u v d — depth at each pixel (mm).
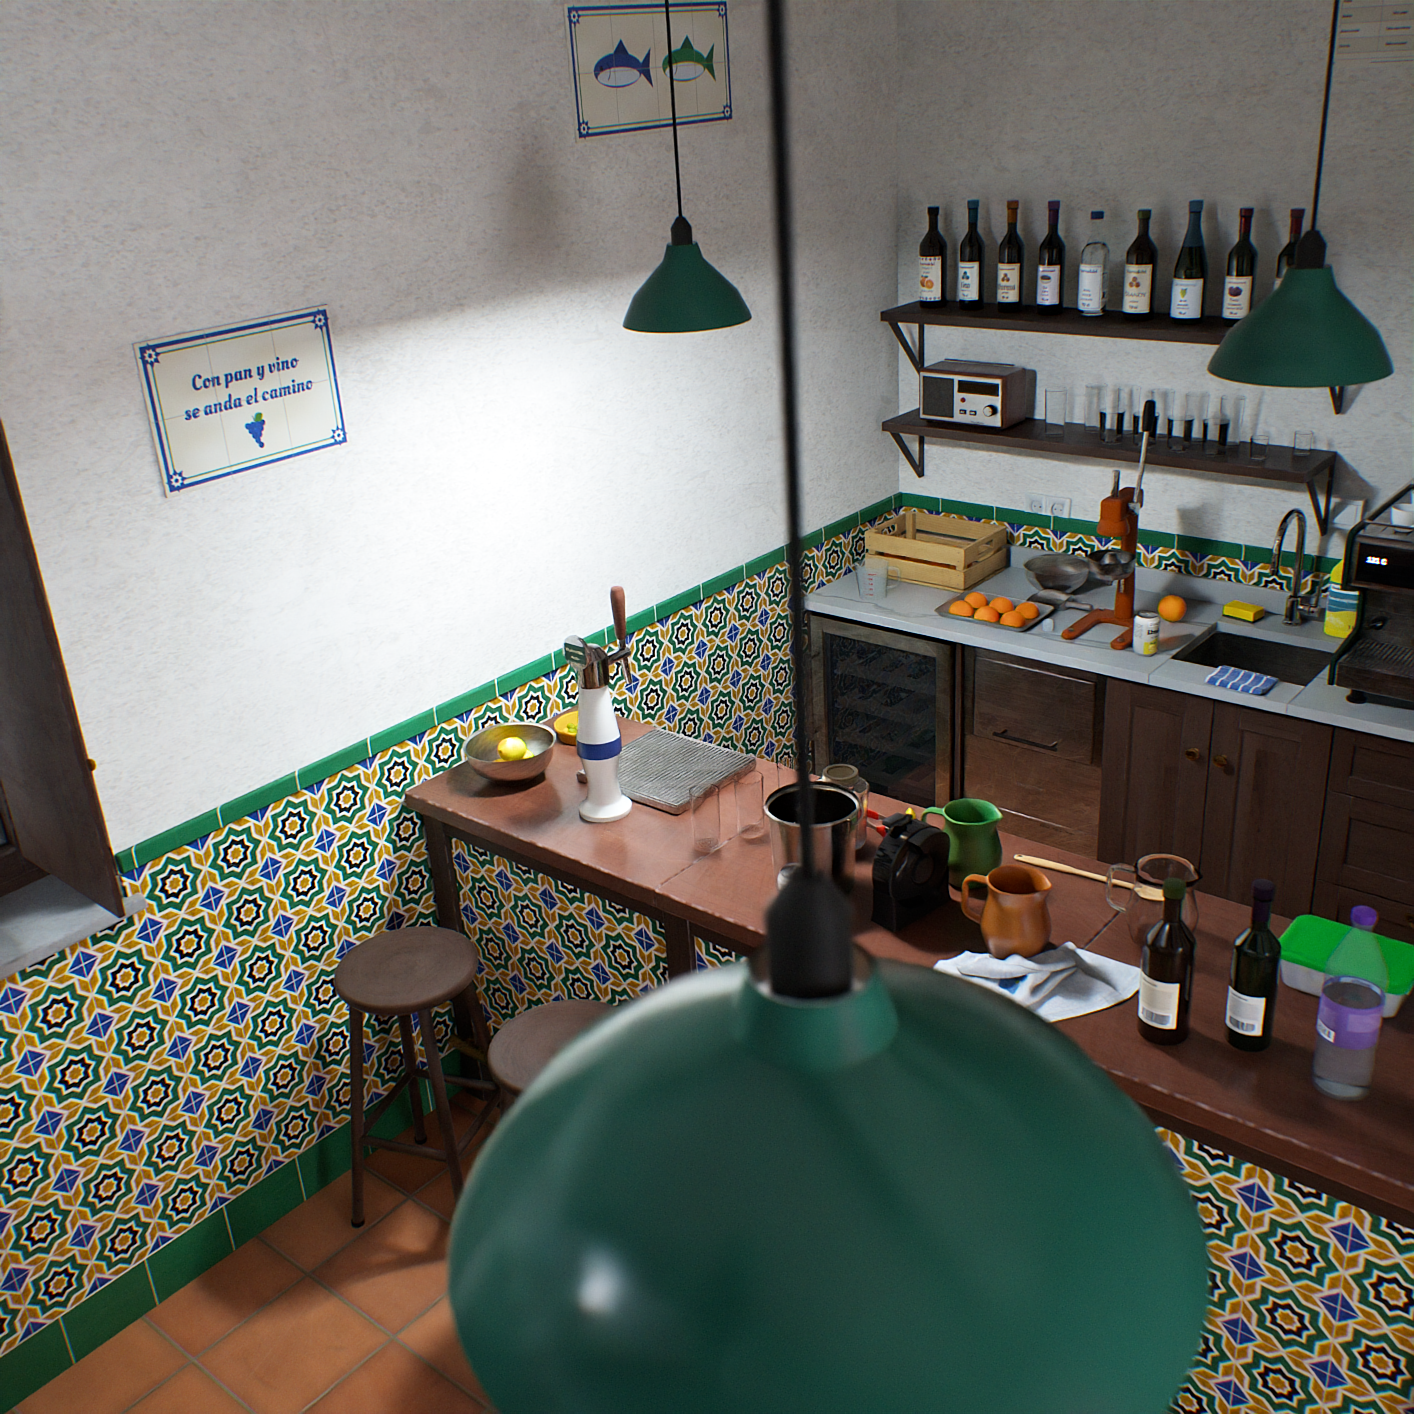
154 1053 3122
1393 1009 2492
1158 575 4390
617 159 3602
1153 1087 2354
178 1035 3159
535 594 3714
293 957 3356
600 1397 620
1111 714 4012
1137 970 2636
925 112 4391
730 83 3842
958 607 4326
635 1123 681
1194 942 2380
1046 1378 606
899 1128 651
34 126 2528
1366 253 3749
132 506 2821
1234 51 3781
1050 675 4124
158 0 2645
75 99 2571
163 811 3021
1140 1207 674
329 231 3022
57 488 2700
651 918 3120
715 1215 634
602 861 3119
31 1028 2888
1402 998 2517
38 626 2518
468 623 3559
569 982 3423
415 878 3596
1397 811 3589
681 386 3968
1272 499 4128
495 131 3295
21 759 2802
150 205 2718
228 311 2887
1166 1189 706
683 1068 694
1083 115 4090
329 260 3037
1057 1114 690
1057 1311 618
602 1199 664
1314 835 3752
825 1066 668
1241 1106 2296
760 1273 617
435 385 3322
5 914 2958
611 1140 683
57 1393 3070
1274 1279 2410
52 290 2613
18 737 2771
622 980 3286
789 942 666
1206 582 4299
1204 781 3900
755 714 4555
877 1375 592
